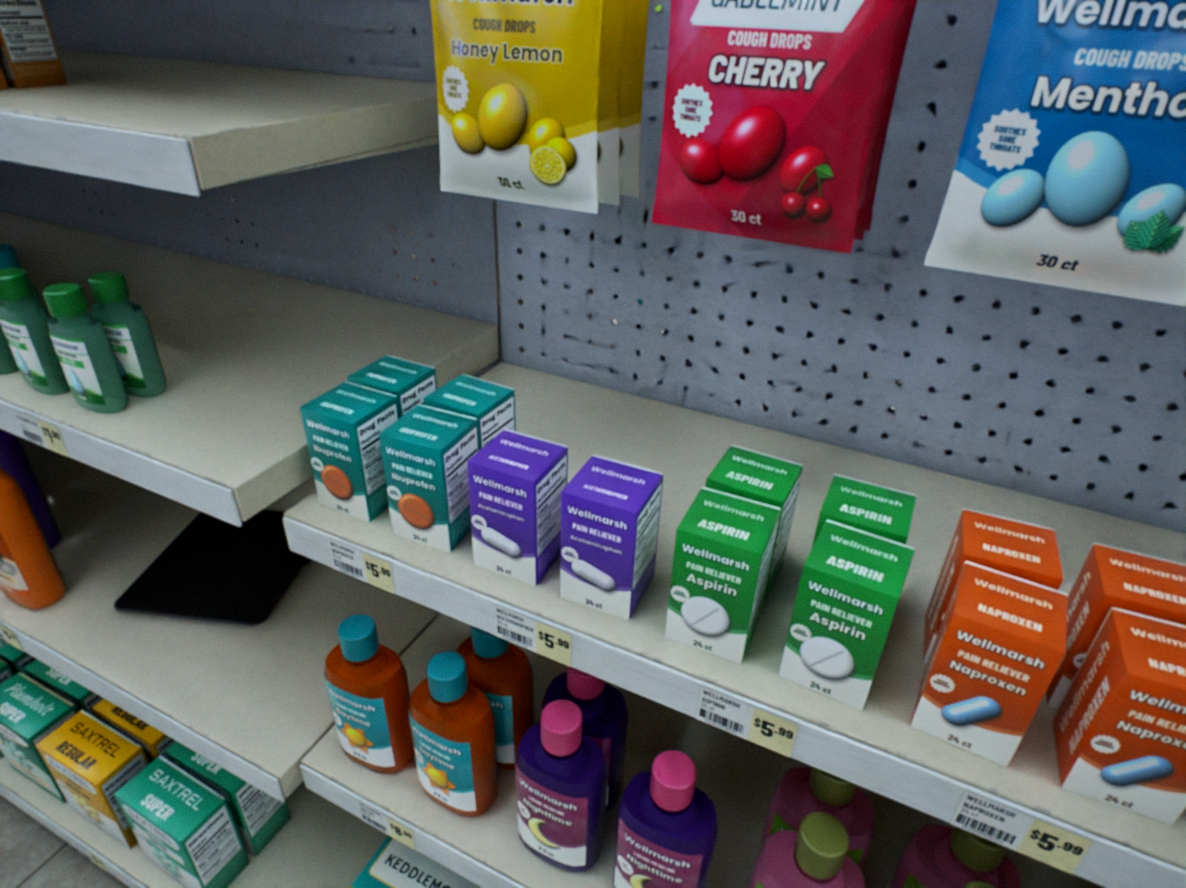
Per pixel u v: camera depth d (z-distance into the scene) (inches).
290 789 25.36
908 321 22.65
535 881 22.05
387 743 23.92
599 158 19.22
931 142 20.23
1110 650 13.84
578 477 17.62
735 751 26.00
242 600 30.97
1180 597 14.58
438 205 28.51
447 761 22.20
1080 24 12.72
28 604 30.64
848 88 14.73
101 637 29.73
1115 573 15.14
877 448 24.99
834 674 16.00
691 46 15.68
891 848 23.18
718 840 23.26
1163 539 21.53
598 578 17.93
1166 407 20.60
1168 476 21.38
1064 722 15.24
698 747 26.10
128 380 23.61
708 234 24.23
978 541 15.92
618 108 18.65
